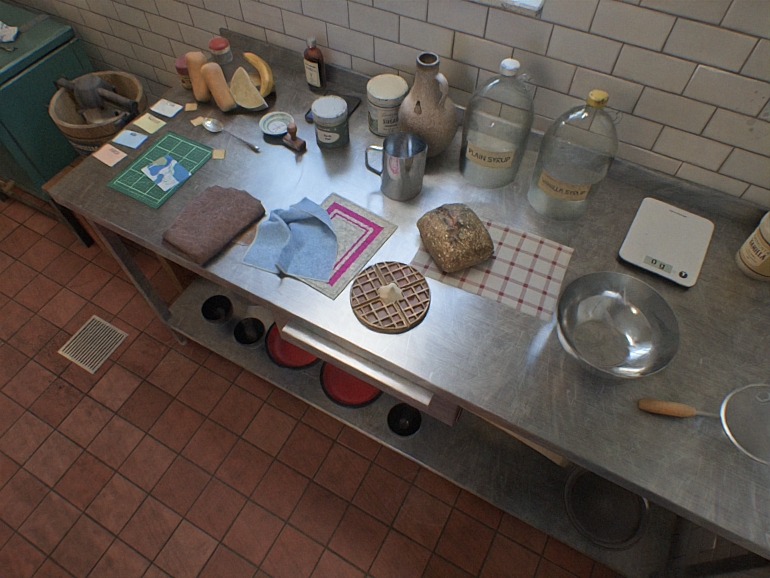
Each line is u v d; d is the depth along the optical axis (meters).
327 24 1.404
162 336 2.092
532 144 1.351
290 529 1.688
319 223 1.227
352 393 1.717
